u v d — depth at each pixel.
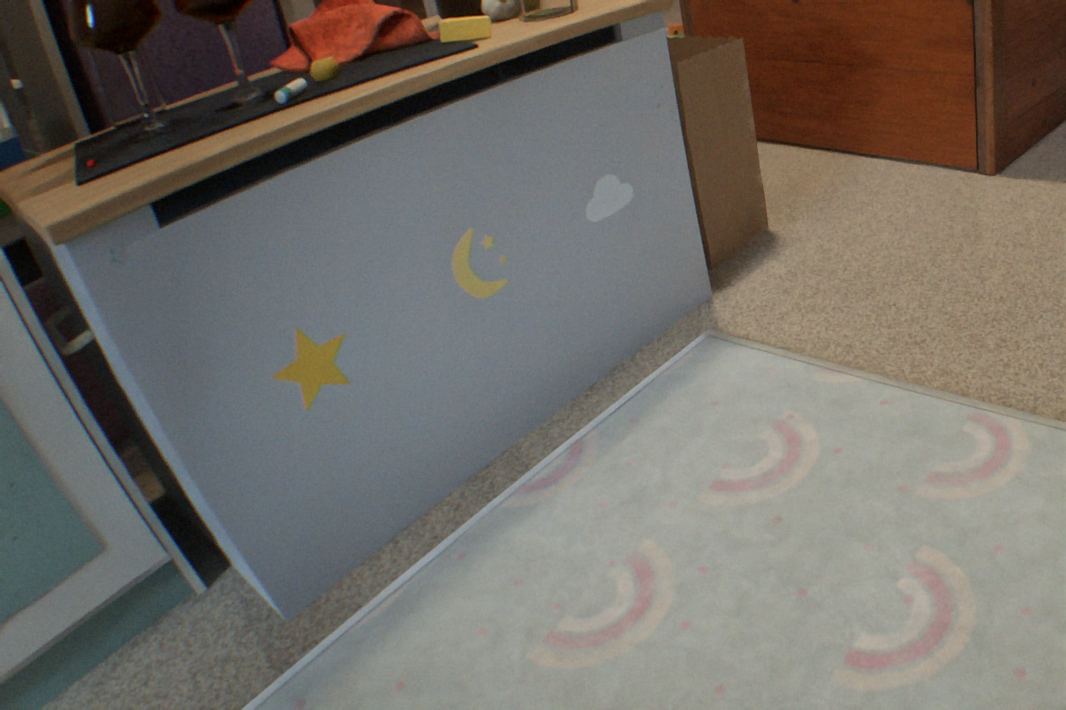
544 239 0.972
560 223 0.991
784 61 1.800
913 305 1.244
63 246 0.493
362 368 0.769
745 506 0.870
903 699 0.657
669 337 1.191
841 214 1.549
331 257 0.718
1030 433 0.962
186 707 0.602
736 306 1.263
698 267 1.253
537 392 1.001
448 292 0.856
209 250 0.603
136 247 0.542
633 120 1.071
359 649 0.681
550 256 0.986
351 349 0.754
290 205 0.669
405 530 0.838
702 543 0.822
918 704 0.652
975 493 0.878
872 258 1.385
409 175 0.785
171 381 0.584
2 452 0.525
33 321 0.553
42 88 0.814
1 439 0.523
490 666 0.677
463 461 0.907
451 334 0.869
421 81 0.761
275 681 0.637
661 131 1.124
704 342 1.163
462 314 0.879
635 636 0.715
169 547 0.695
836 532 0.834
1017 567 0.783
